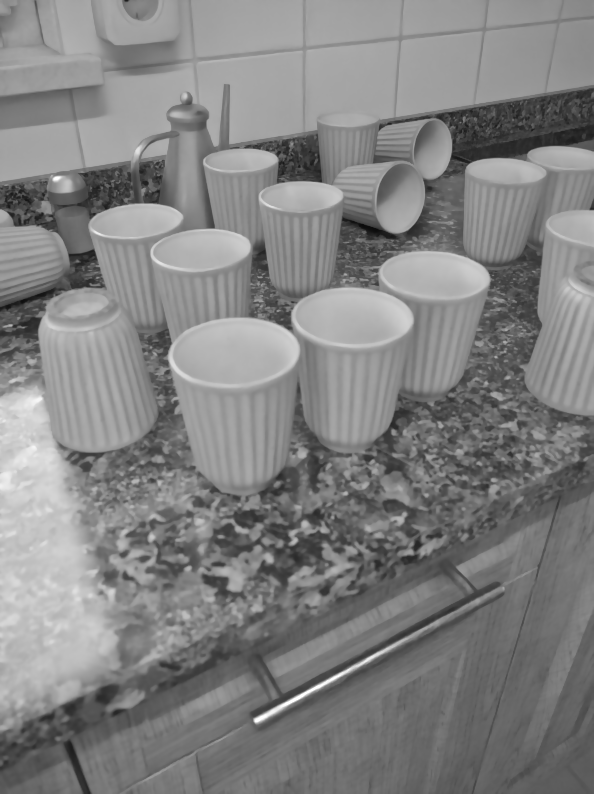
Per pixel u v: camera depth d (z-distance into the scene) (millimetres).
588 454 457
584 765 1170
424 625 464
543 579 624
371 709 596
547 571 619
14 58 720
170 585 371
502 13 990
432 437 472
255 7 813
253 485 413
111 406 447
